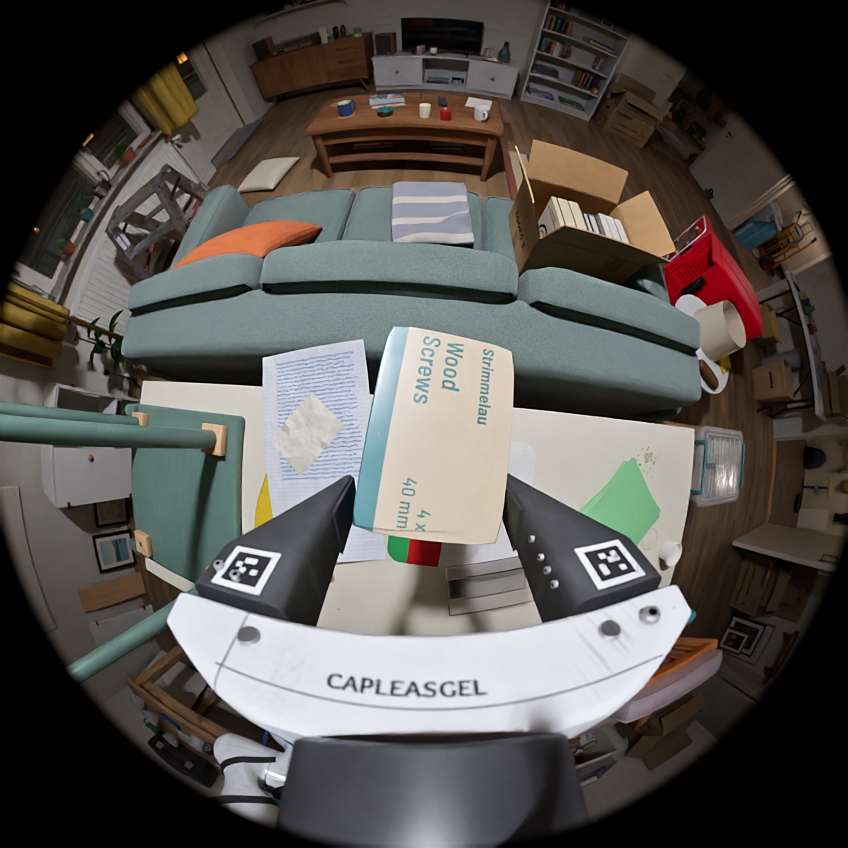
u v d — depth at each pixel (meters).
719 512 1.214
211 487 0.440
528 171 0.628
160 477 0.437
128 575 0.998
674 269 1.249
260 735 0.803
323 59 0.946
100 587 0.712
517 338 0.466
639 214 0.591
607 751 0.556
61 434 0.115
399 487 0.121
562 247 0.650
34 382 0.400
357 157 1.209
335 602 0.449
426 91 1.479
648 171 1.456
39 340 0.337
